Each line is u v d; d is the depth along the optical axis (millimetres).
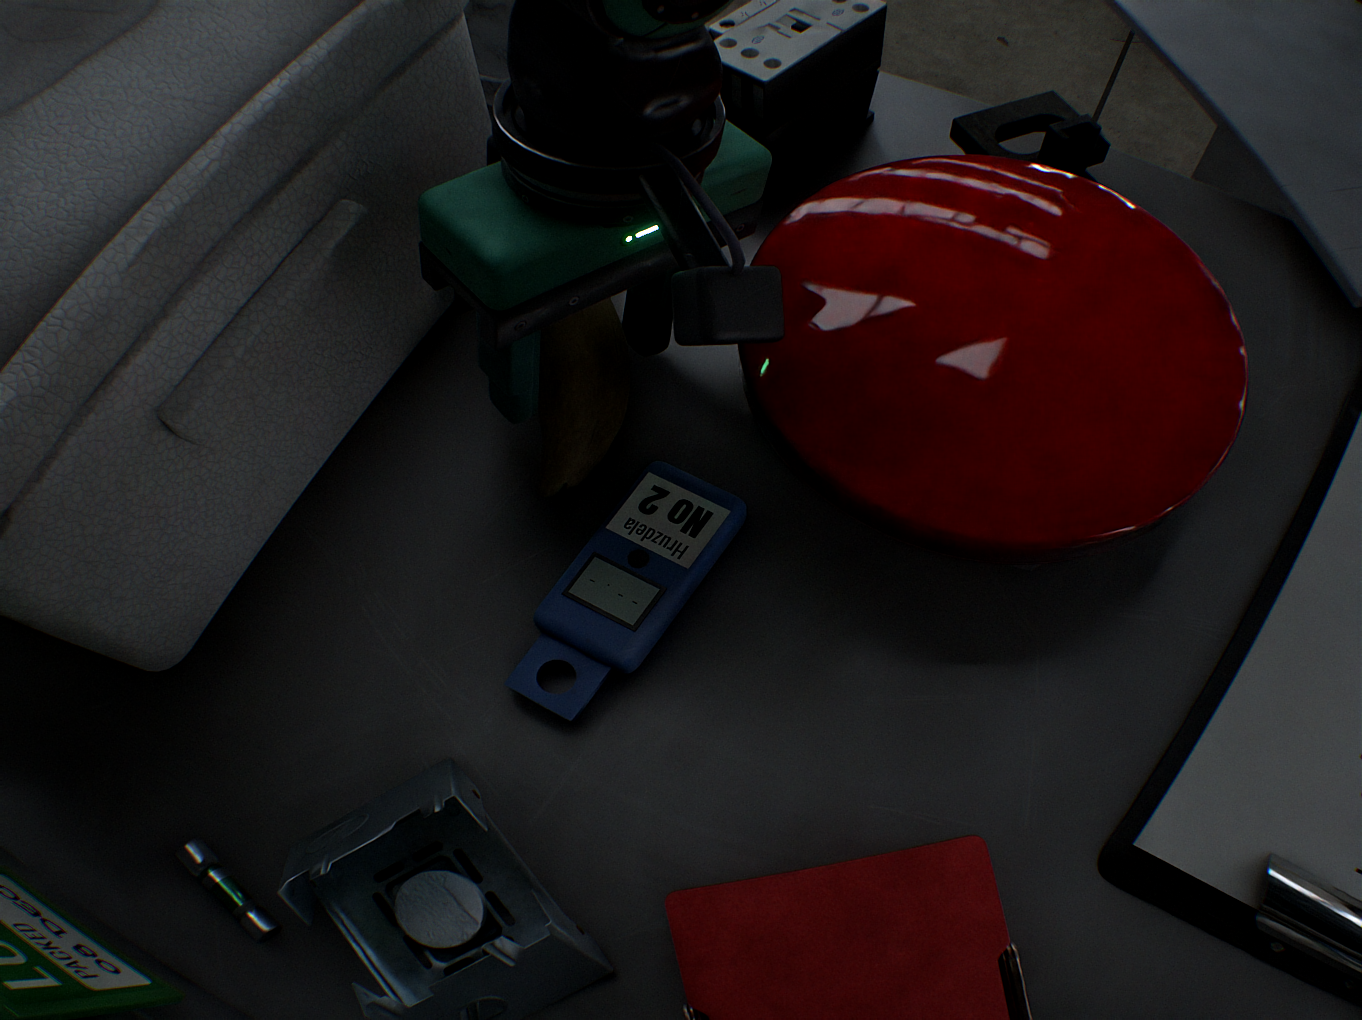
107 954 284
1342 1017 349
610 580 416
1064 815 394
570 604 414
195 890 395
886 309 385
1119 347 375
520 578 441
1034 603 427
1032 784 399
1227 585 425
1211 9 521
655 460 458
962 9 1750
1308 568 421
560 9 270
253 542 438
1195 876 376
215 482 391
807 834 397
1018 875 386
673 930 362
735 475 454
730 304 290
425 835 392
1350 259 448
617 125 289
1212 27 514
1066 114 474
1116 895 380
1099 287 384
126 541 355
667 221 302
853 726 412
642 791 406
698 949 358
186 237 305
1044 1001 366
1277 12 522
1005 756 404
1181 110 1642
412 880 379
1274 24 517
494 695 423
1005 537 362
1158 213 500
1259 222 497
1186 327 383
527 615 435
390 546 449
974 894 360
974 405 369
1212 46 507
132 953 370
